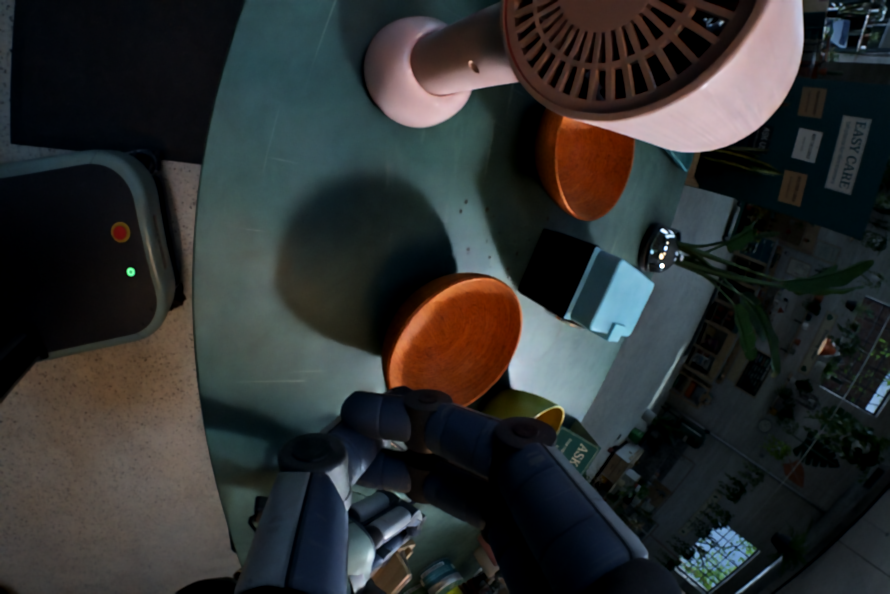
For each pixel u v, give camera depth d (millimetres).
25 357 383
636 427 6094
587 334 457
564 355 441
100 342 535
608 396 3605
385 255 224
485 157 233
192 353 921
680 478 6628
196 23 533
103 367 729
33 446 608
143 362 818
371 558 176
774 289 5229
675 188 452
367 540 180
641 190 385
